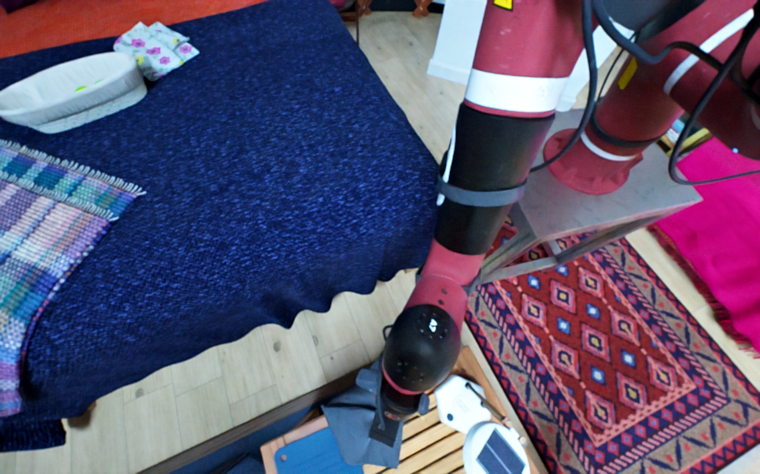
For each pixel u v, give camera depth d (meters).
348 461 0.564
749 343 1.003
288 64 0.814
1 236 0.591
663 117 0.497
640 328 1.118
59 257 0.564
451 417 0.592
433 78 1.701
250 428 0.986
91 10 0.937
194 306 0.619
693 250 1.100
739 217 0.957
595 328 1.119
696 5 0.354
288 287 0.707
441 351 0.311
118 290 0.565
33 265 0.563
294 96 0.762
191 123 0.726
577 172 0.650
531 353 1.083
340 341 1.110
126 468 0.953
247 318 0.816
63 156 0.686
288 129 0.716
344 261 0.724
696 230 1.080
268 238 0.612
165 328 0.634
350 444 0.569
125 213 0.622
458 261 0.386
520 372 1.057
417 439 0.605
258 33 0.872
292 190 0.643
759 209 0.918
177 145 0.697
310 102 0.753
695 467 0.938
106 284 0.563
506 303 1.160
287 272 0.658
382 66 1.747
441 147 1.491
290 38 0.861
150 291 0.576
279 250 0.621
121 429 0.997
